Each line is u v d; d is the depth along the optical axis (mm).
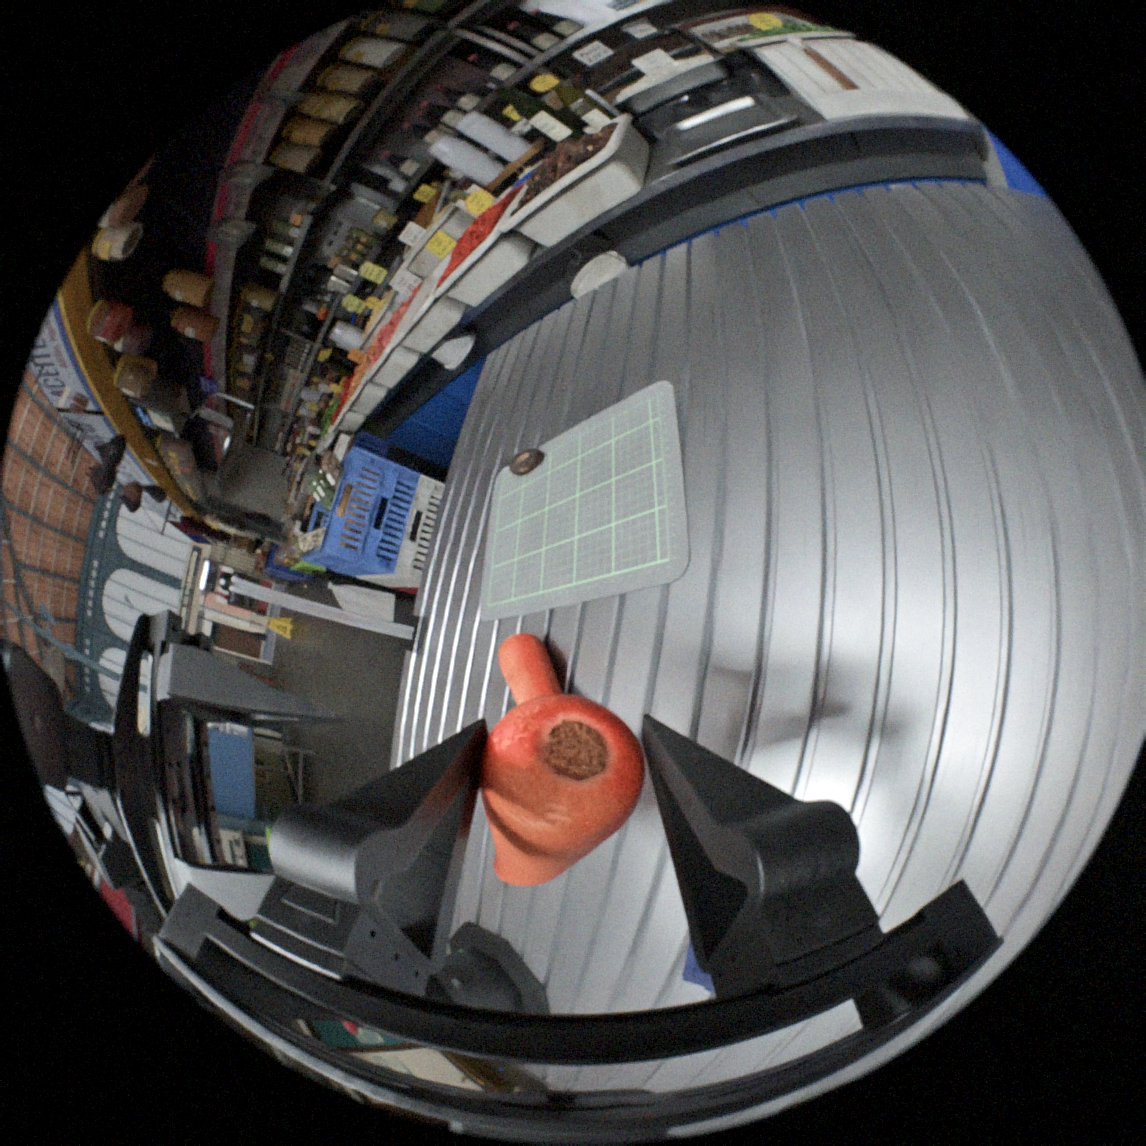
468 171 873
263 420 4174
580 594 411
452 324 915
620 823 98
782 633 266
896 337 237
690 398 384
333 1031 650
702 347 391
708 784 77
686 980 194
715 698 286
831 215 295
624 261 696
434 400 1508
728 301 380
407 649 640
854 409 261
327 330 2437
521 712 111
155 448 1806
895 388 236
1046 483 133
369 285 1602
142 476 1927
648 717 115
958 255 178
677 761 89
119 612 5841
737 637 289
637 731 324
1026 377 142
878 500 236
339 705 3292
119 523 5951
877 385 248
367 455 1048
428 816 73
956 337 193
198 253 783
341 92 582
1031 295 121
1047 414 129
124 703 75
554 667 411
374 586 2243
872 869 157
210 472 4594
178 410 1342
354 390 1273
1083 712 76
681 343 414
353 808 64
